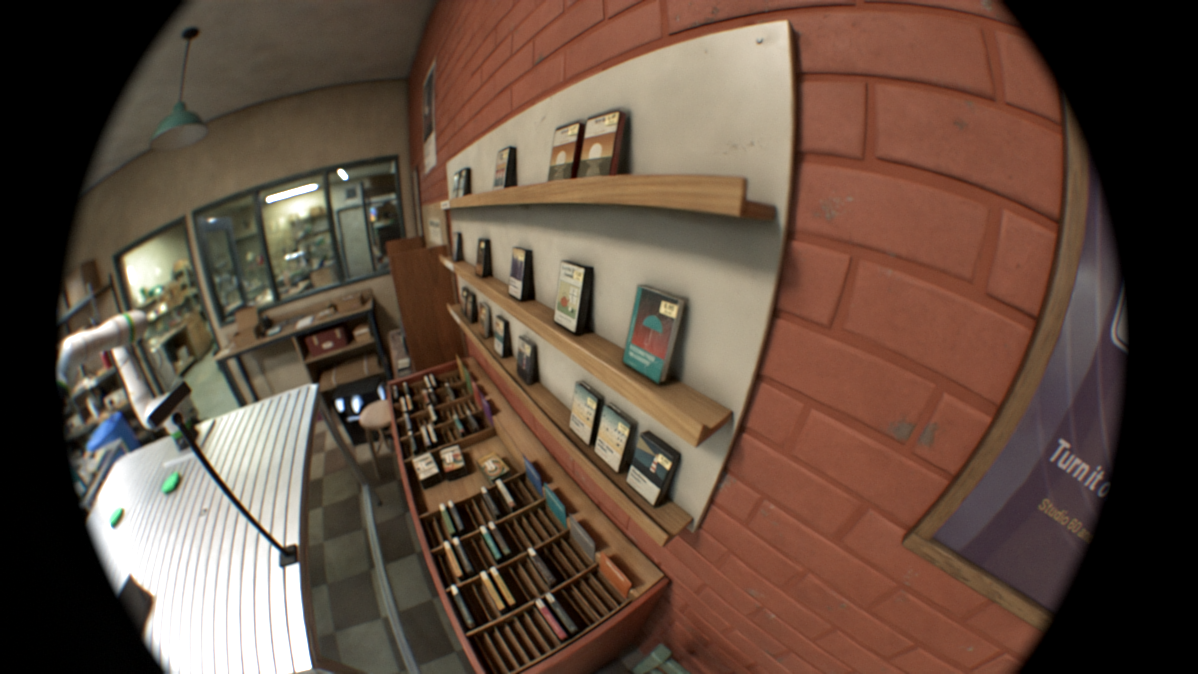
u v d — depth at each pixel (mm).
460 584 553
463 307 1168
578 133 373
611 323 468
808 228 219
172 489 377
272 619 279
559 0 329
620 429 489
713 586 446
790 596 308
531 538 729
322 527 1270
